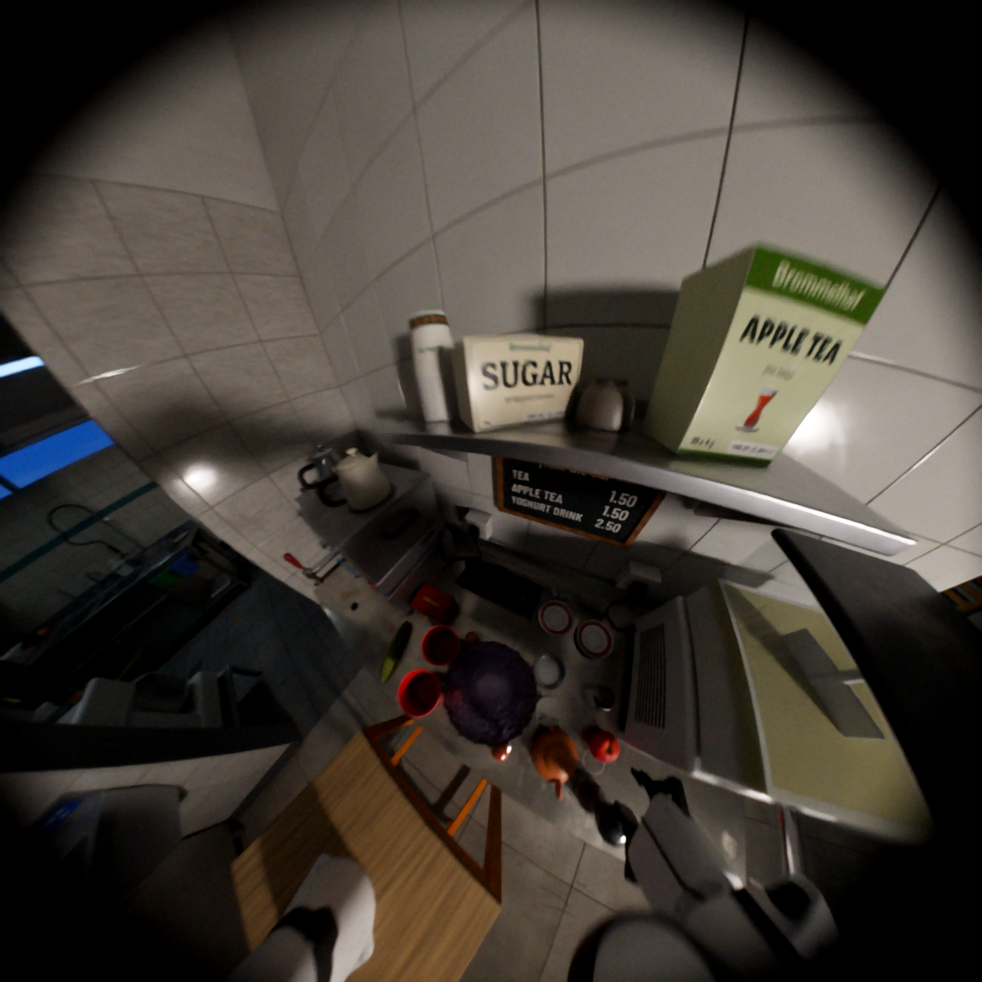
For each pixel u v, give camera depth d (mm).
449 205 143
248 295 251
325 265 276
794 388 58
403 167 113
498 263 183
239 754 336
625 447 142
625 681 329
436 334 201
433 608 501
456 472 544
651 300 135
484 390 173
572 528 421
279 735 544
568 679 365
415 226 176
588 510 371
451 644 468
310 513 410
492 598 570
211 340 232
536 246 151
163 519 984
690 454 121
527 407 198
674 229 79
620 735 245
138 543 773
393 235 195
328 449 475
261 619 1249
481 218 146
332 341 446
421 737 709
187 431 253
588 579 500
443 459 538
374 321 340
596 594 523
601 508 350
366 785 203
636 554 375
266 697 768
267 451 442
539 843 310
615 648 396
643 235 97
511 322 236
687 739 128
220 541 1428
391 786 207
